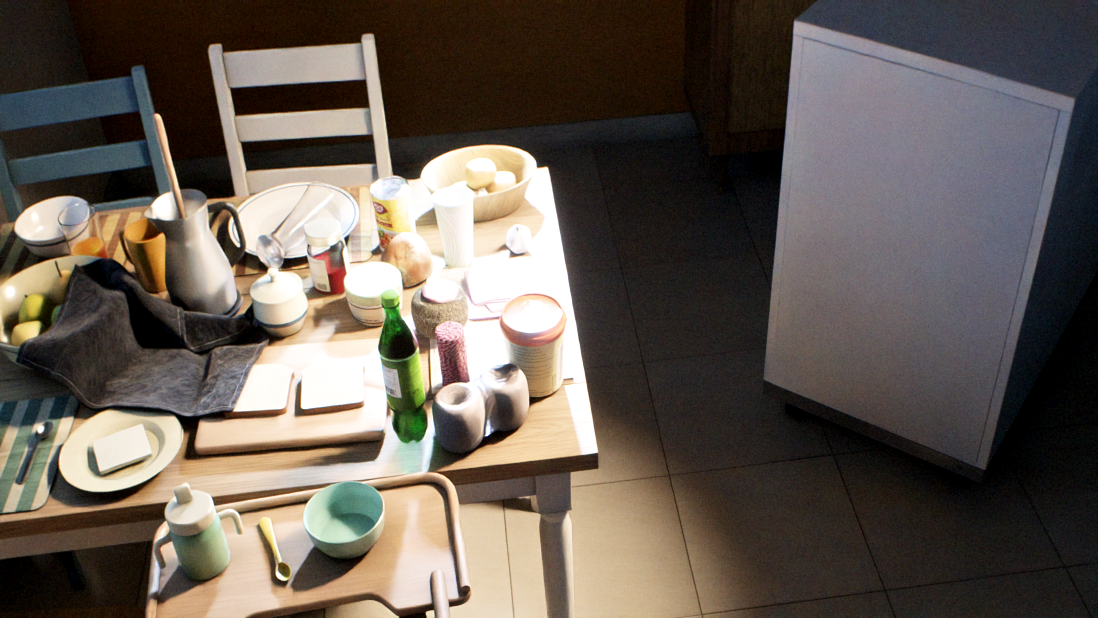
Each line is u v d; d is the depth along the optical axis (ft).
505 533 9.229
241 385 6.155
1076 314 10.393
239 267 7.085
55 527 5.729
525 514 9.366
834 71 7.873
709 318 11.099
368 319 6.625
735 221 12.234
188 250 6.387
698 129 12.443
